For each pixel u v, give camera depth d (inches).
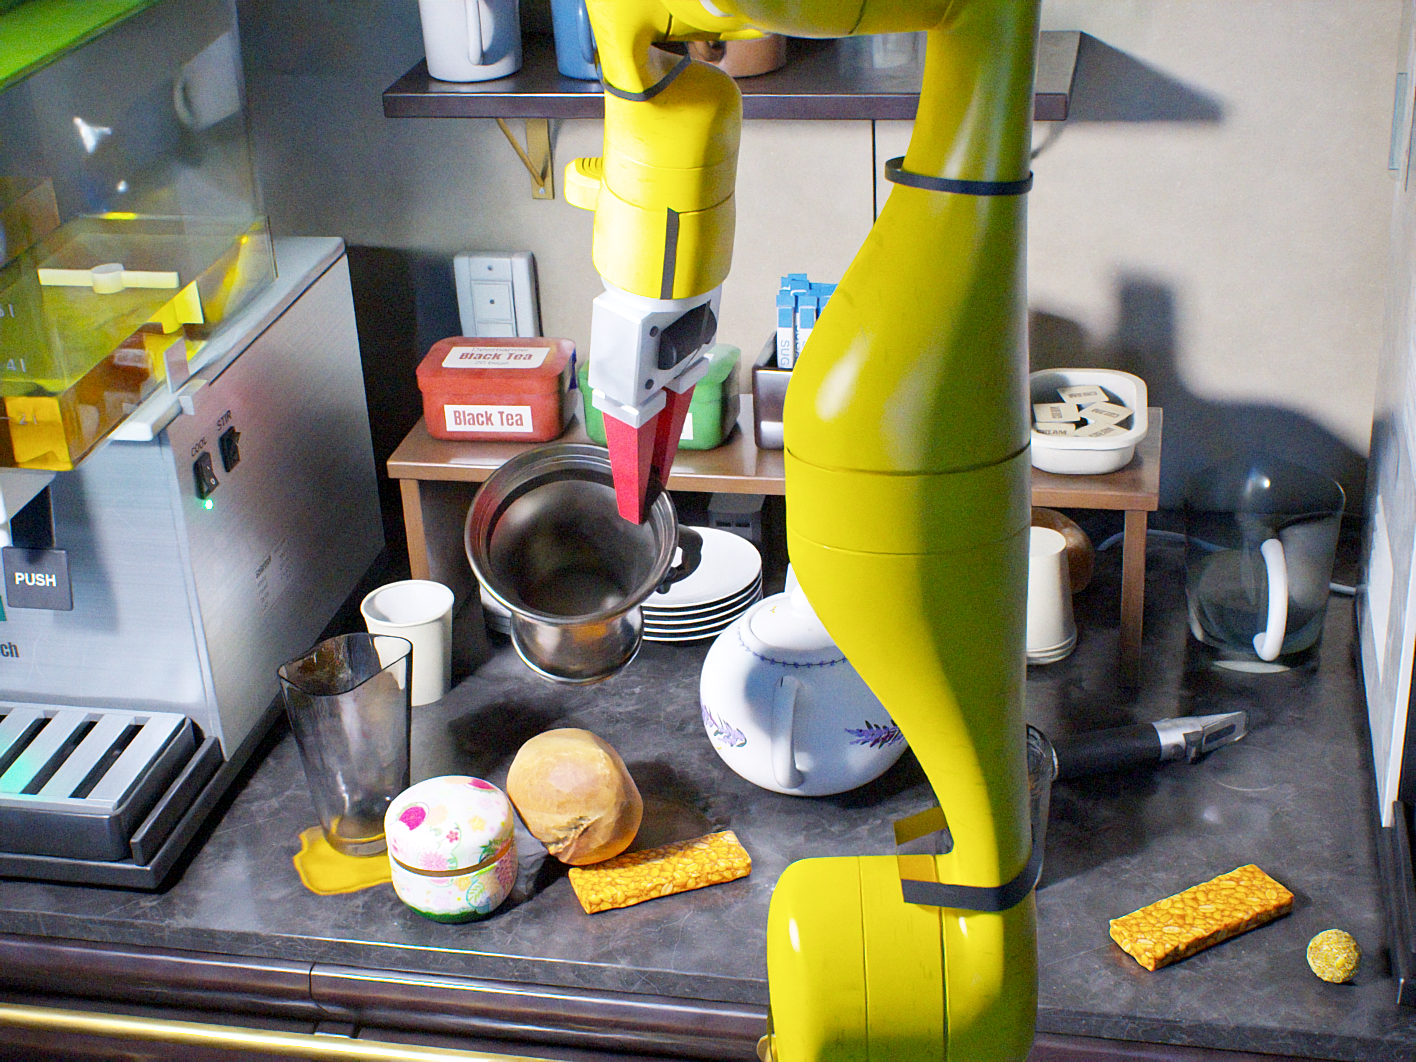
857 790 61.54
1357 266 71.14
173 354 58.44
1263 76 68.99
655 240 43.72
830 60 67.96
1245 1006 52.26
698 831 60.15
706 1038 54.93
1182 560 72.67
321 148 77.30
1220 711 64.13
